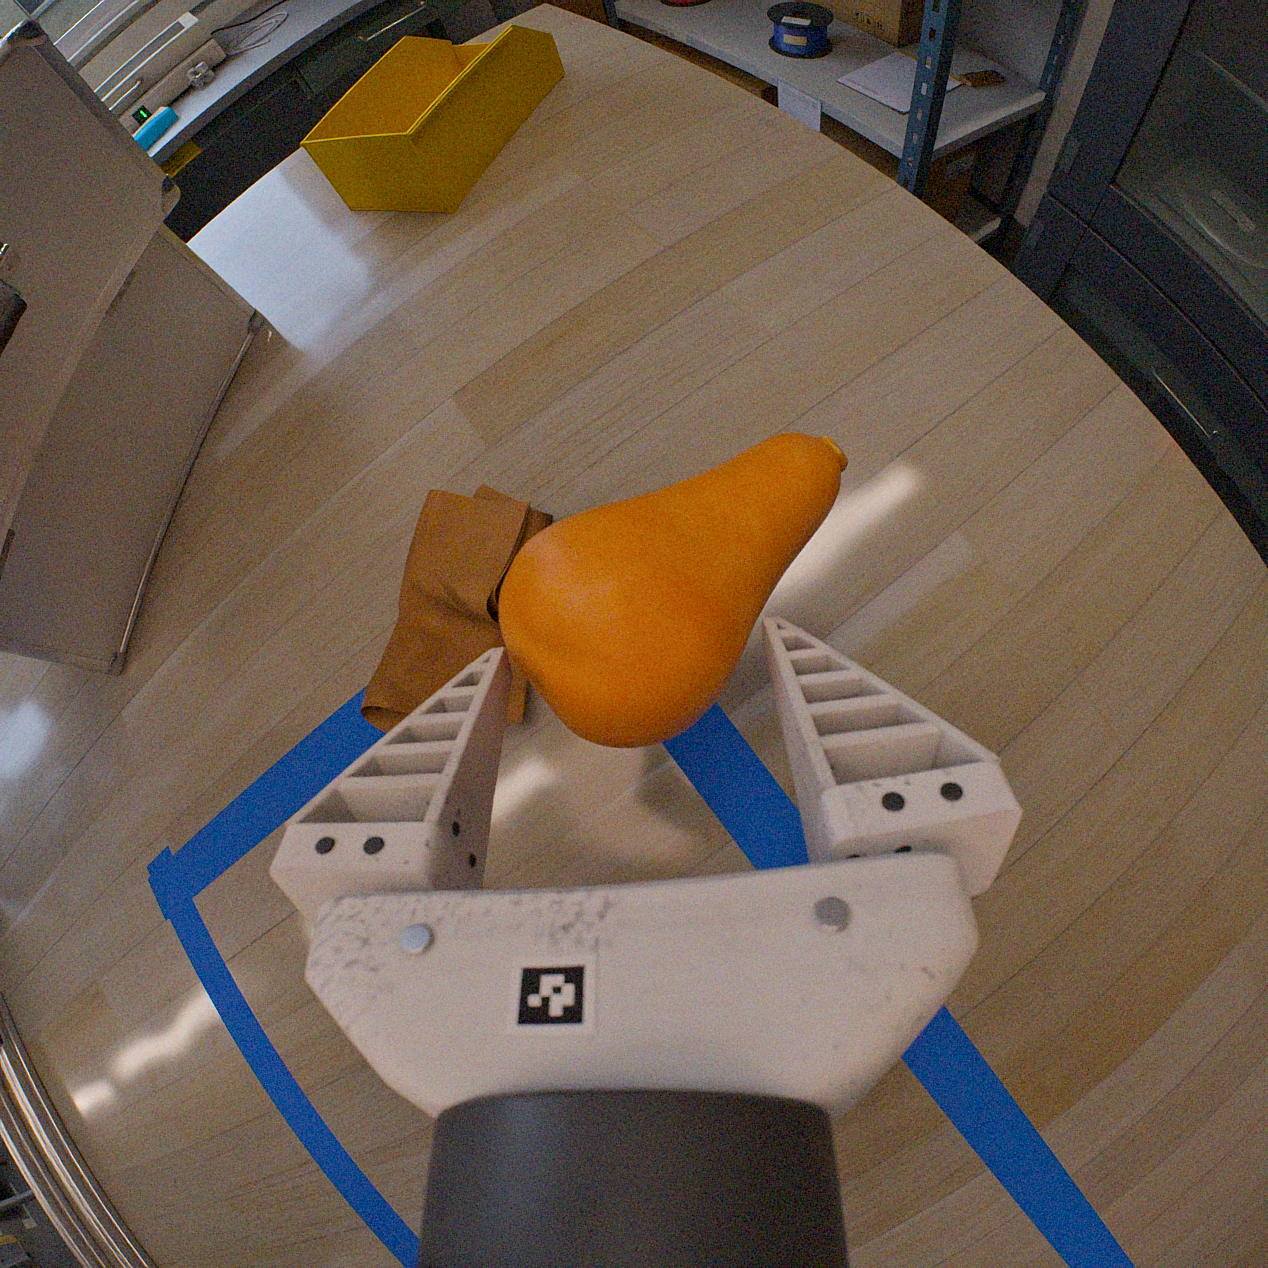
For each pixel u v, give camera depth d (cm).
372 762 14.1
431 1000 8.3
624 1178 5.3
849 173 38.7
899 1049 7.9
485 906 9.6
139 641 41.5
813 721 13.5
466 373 40.2
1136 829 27.9
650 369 37.9
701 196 40.2
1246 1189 19.3
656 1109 6.0
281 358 44.1
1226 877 25.9
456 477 38.7
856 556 33.6
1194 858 26.7
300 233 47.4
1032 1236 23.2
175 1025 35.1
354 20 78.1
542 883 33.1
